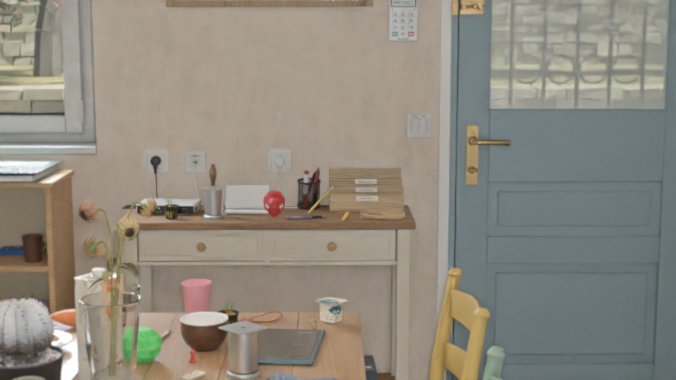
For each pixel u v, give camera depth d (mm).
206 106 3906
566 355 4073
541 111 3918
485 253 3996
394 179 3863
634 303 4036
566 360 4076
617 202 3977
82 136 4034
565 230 4000
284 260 3664
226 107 3907
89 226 3969
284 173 3945
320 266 3999
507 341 4054
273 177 3947
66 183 3848
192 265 3994
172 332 2560
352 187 3821
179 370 2284
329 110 3911
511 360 4074
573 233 4002
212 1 3829
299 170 3944
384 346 4047
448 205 3956
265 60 3882
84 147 3921
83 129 4022
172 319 2671
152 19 3857
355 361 2343
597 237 3990
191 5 3831
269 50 3877
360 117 3916
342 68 3889
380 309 4025
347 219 3665
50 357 2002
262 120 3915
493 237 3987
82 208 2006
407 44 3878
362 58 3884
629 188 3978
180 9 3853
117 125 3914
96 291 2119
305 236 3648
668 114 3923
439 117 3908
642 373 4071
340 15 3860
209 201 3663
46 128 4006
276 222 3615
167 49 3874
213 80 3892
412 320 4033
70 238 3907
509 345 4057
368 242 3653
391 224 3617
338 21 3863
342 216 3721
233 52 3877
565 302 4033
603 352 4064
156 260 3660
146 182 3946
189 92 3898
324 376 2245
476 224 3979
